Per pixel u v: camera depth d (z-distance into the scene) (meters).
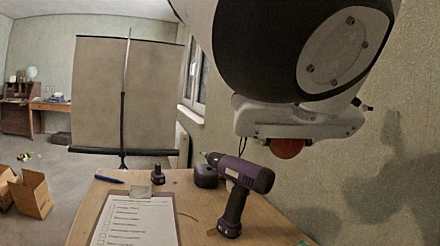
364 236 0.249
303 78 0.062
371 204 0.261
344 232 0.305
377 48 0.065
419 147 0.178
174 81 1.396
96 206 0.392
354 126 0.200
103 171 0.595
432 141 0.148
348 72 0.068
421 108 0.179
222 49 0.060
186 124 1.962
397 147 0.229
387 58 0.253
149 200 0.480
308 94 0.071
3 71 1.851
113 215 0.375
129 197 0.469
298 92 0.067
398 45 0.221
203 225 0.412
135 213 0.407
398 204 0.196
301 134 0.235
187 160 1.655
